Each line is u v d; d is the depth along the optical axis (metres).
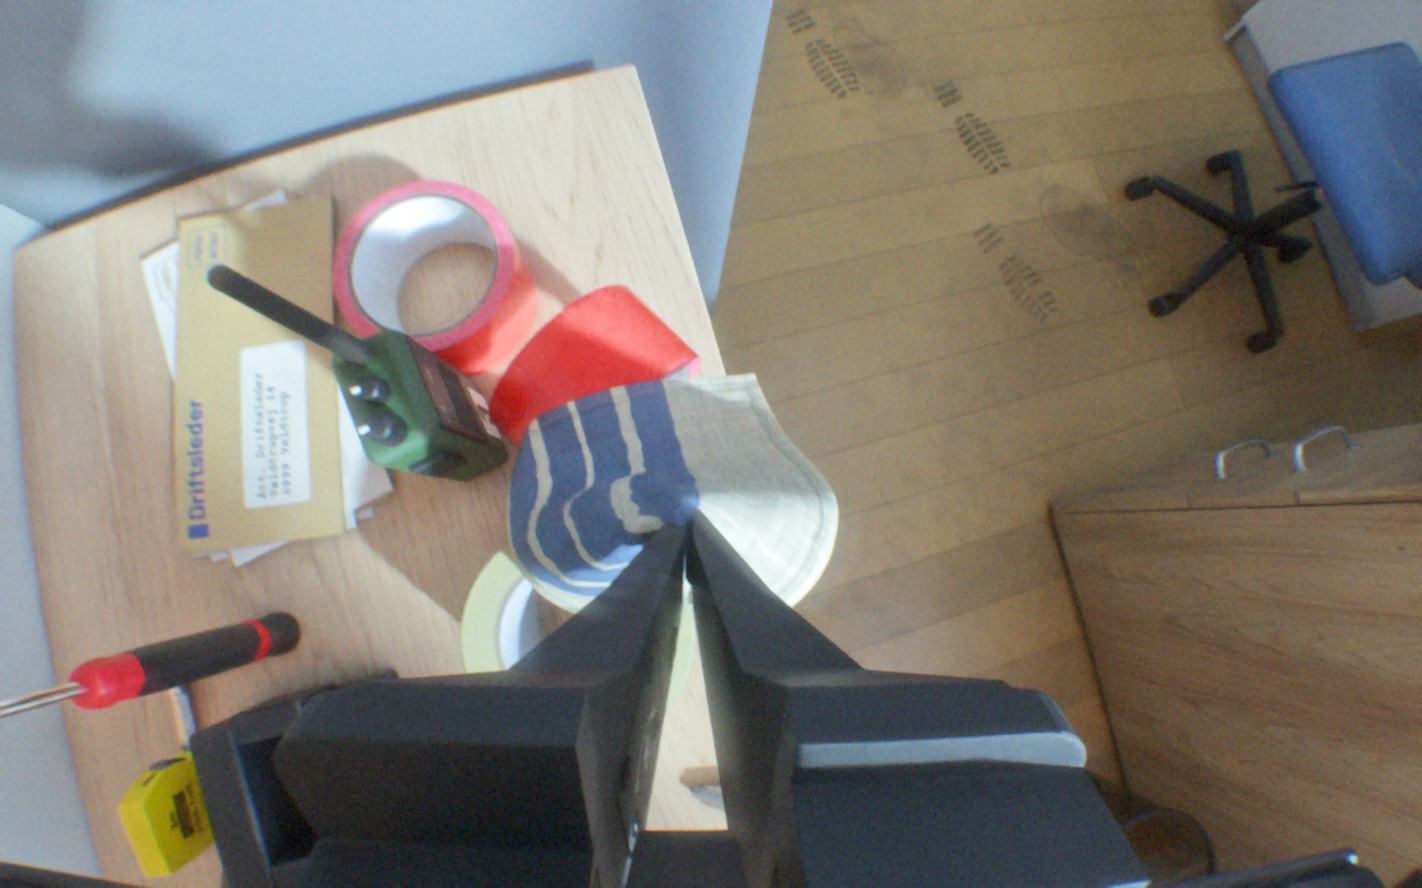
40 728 0.291
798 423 1.164
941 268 1.230
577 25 0.376
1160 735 0.974
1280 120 1.339
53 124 0.296
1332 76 0.835
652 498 0.128
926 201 1.247
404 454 0.236
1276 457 0.876
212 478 0.322
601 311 0.260
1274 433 1.253
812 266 1.207
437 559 0.336
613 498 0.148
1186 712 0.901
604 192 0.371
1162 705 0.955
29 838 0.263
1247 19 1.295
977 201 1.258
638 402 0.249
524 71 0.403
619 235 0.369
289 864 0.259
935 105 1.281
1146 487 1.002
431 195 0.307
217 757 0.262
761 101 1.246
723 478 0.149
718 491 0.135
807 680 0.056
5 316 0.327
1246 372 1.265
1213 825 0.878
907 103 1.275
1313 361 1.287
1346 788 0.633
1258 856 0.790
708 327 0.366
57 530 0.318
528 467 0.251
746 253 1.199
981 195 1.260
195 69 0.306
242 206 0.352
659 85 0.458
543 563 0.189
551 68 0.408
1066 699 1.139
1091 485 1.198
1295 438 1.256
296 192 0.356
